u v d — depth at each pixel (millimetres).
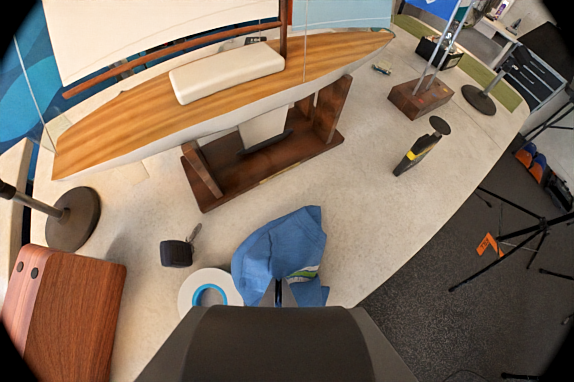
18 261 119
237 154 297
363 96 409
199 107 163
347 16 191
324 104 273
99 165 136
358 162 330
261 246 217
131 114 160
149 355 192
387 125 374
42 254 127
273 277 185
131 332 202
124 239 256
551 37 783
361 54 213
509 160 1366
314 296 198
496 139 389
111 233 258
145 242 257
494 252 1004
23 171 312
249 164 303
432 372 727
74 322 144
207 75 162
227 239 267
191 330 66
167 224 271
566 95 1035
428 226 285
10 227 241
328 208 293
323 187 307
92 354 156
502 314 832
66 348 127
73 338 138
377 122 375
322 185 309
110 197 283
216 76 161
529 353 708
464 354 754
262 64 173
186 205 285
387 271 255
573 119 1053
